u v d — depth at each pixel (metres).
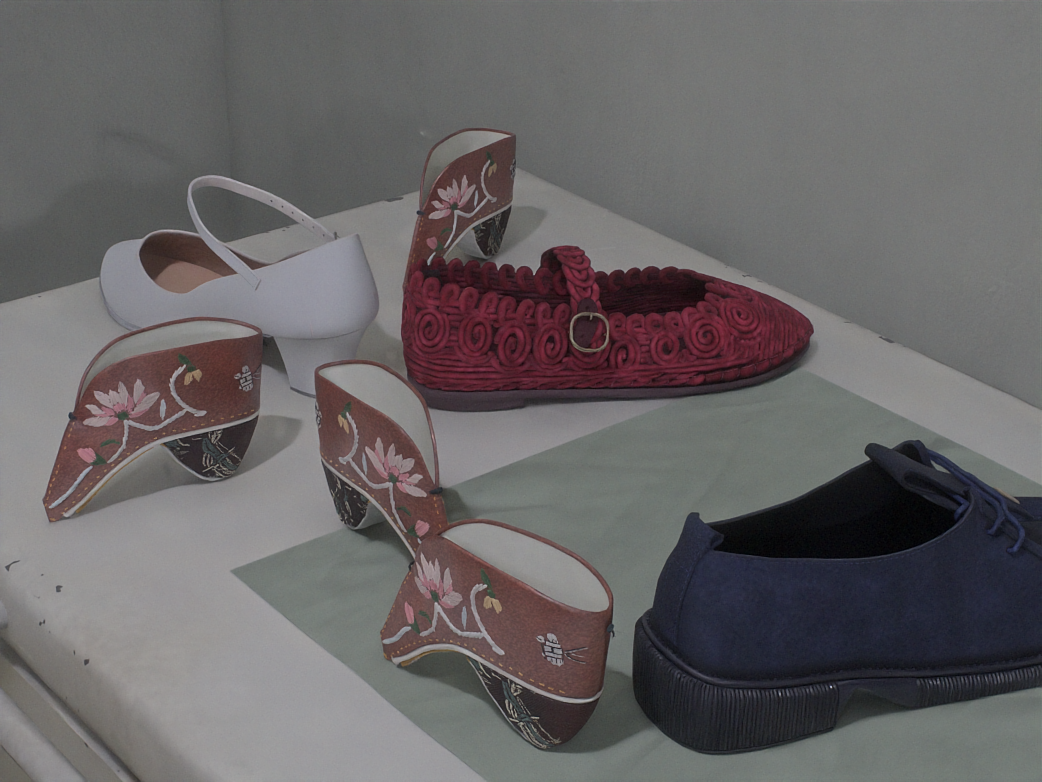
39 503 1.017
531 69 1.523
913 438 1.095
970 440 1.096
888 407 1.130
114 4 1.803
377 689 0.876
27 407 1.111
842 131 1.281
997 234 1.203
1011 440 1.097
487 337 1.091
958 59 1.188
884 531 0.918
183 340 1.021
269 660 0.896
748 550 0.879
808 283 1.346
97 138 1.844
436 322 1.090
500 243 1.311
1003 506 0.872
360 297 1.086
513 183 1.300
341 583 0.953
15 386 1.134
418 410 0.945
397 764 0.830
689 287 1.183
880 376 1.165
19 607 0.956
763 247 1.372
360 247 1.086
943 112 1.209
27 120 1.791
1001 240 1.202
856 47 1.251
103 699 0.900
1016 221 1.188
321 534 0.994
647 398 1.134
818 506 0.890
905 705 0.864
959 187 1.216
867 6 1.234
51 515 0.998
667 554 0.982
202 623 0.921
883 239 1.279
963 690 0.871
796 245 1.345
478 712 0.862
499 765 0.829
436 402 1.114
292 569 0.963
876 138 1.259
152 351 1.012
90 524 0.999
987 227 1.207
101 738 0.919
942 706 0.872
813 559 0.828
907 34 1.215
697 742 0.836
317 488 1.036
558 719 0.820
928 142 1.226
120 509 1.013
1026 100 1.157
